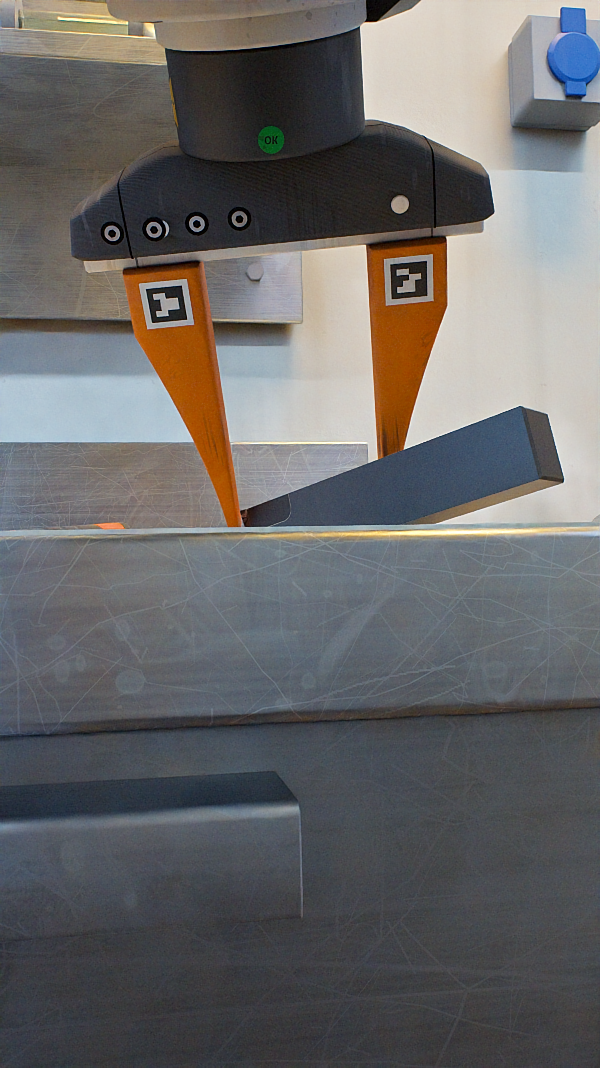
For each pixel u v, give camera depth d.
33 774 0.228
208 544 0.202
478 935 0.243
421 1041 0.240
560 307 0.874
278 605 0.204
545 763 0.248
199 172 0.305
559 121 0.863
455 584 0.210
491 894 0.245
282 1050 0.234
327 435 0.833
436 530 0.212
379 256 0.324
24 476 0.763
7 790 0.222
